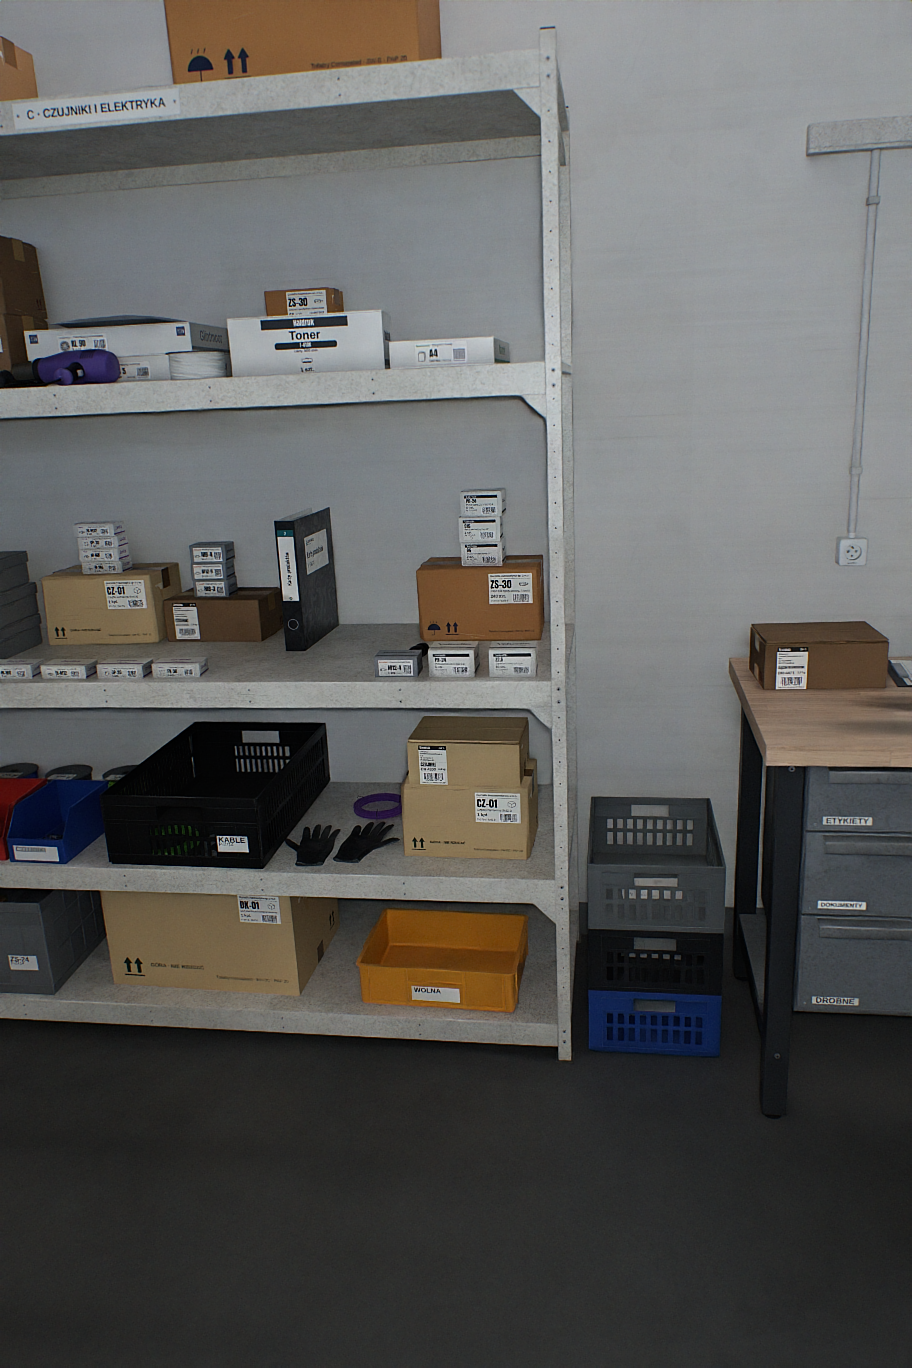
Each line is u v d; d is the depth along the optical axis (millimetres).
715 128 2348
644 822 2679
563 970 2347
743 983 2696
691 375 2506
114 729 3015
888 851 1948
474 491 2471
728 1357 1666
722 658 2692
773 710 2126
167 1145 2203
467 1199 2017
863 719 2045
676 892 2490
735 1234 1906
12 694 2353
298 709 2911
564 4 2322
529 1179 2061
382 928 2692
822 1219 1930
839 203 2355
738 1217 1944
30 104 1978
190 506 2787
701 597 2655
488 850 2396
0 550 2906
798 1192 1997
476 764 2350
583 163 2409
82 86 2522
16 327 2524
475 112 2157
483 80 1855
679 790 2813
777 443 2522
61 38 2498
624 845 2706
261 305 2609
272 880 2392
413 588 2761
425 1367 1673
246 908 2507
